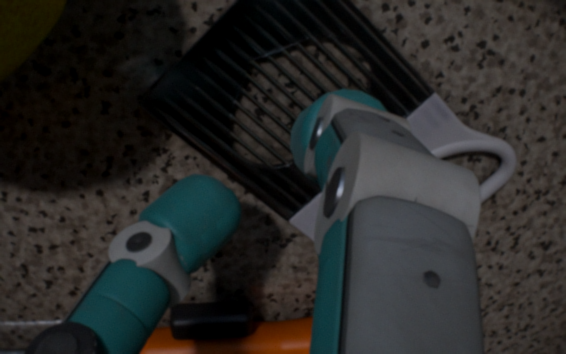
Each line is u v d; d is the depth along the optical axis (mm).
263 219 198
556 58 176
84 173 182
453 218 69
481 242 214
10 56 111
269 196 189
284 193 189
